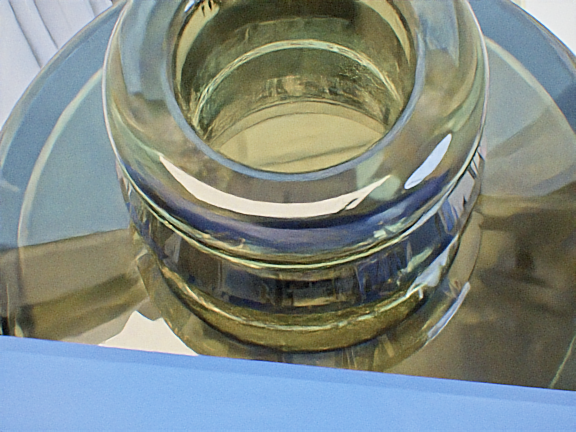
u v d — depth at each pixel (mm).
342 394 86
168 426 79
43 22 477
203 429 79
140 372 86
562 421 85
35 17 467
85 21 478
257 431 79
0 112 488
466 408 86
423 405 86
